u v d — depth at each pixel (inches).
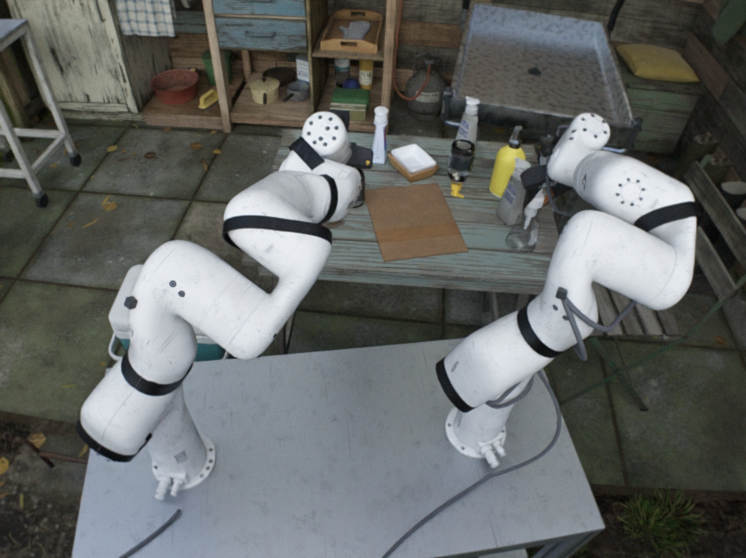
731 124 92.32
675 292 24.38
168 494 38.38
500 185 56.78
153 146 111.54
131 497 38.06
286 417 43.19
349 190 32.83
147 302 23.17
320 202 31.21
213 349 66.06
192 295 23.47
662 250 24.50
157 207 97.76
